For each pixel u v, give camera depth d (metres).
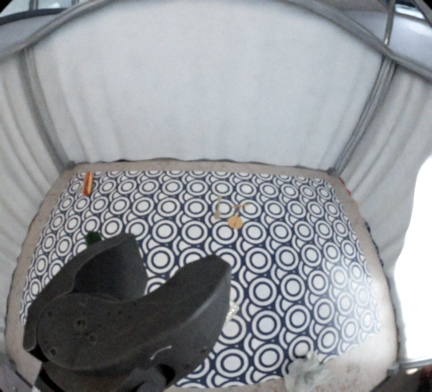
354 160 0.667
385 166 0.477
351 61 0.354
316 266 0.461
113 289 0.105
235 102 0.556
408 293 0.278
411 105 0.267
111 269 0.105
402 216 0.384
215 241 0.502
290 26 0.309
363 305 0.359
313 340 0.312
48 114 0.435
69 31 0.212
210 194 0.620
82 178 0.628
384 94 0.376
